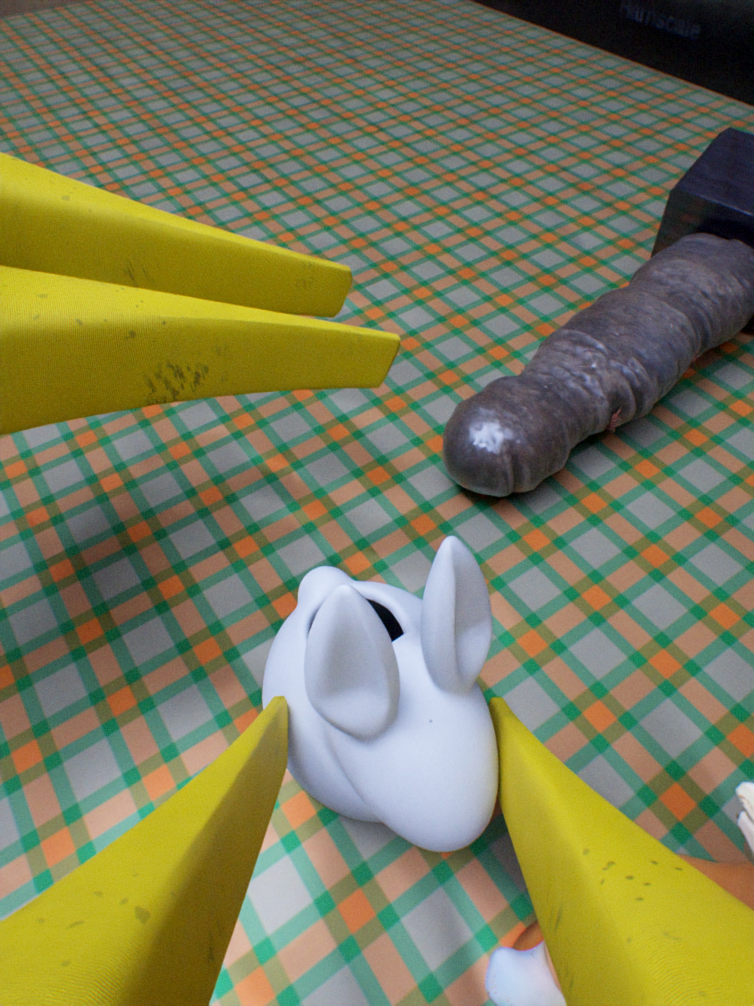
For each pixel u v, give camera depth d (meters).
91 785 0.185
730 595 0.219
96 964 0.060
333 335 0.174
